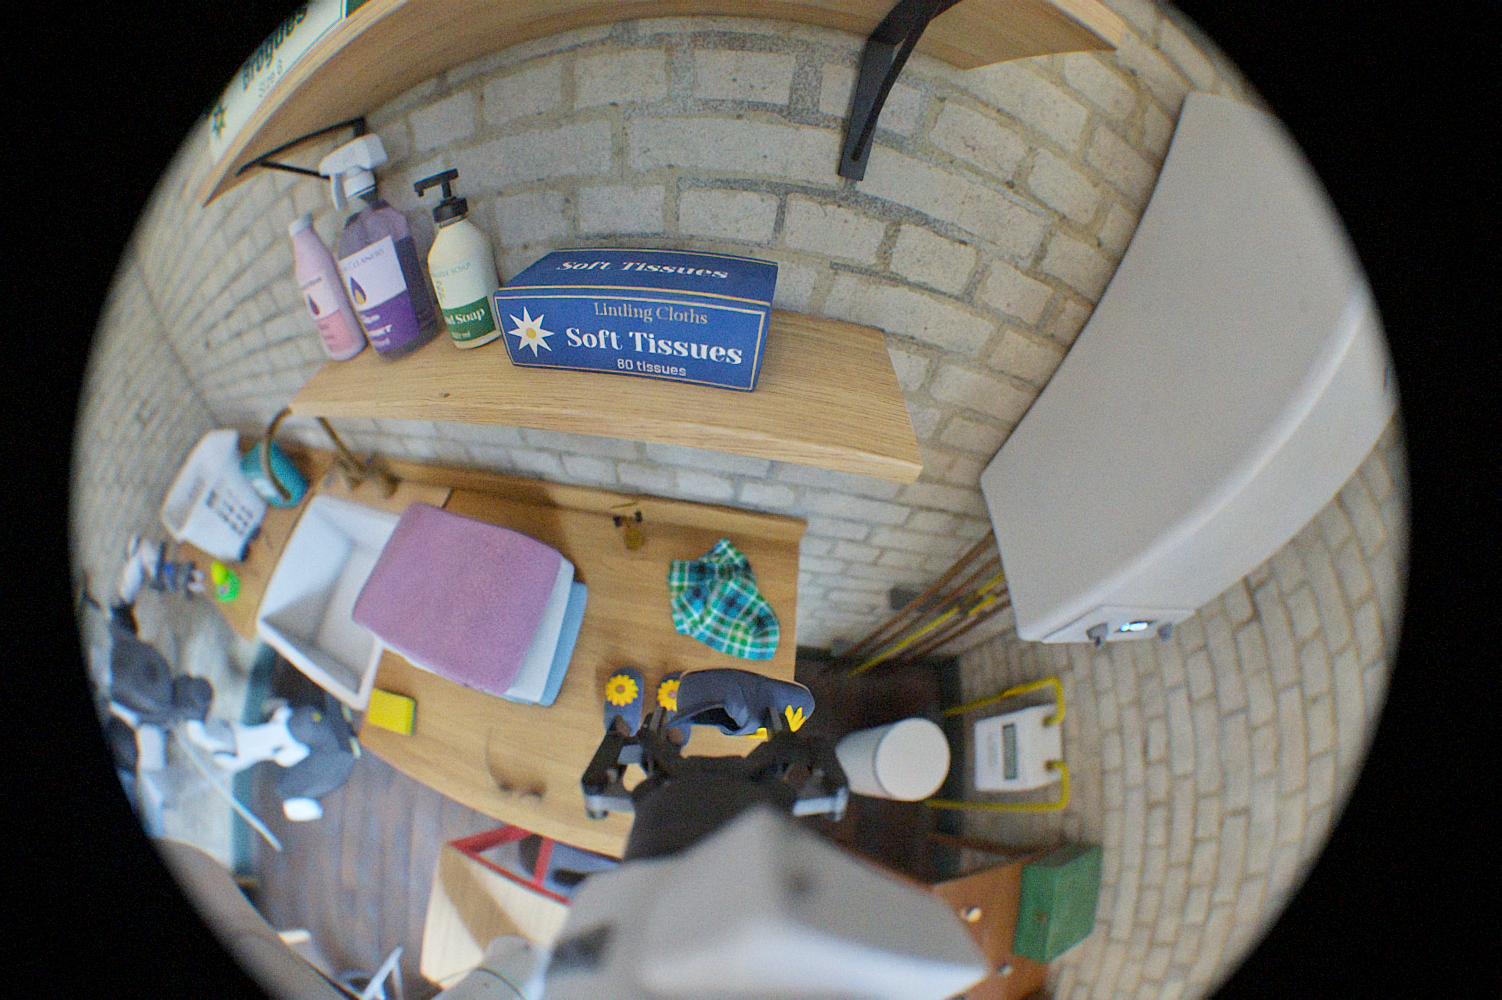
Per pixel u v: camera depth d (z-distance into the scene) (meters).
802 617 1.154
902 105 0.186
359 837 0.691
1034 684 0.854
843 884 0.057
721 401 0.284
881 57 0.145
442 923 0.287
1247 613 0.269
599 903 0.062
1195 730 0.323
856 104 0.191
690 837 0.098
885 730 1.027
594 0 0.078
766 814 0.067
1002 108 0.153
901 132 0.210
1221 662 0.312
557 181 0.271
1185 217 0.106
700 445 0.281
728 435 0.269
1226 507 0.140
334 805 0.721
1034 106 0.135
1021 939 0.345
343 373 0.283
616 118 0.219
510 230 0.311
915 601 0.813
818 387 0.309
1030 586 0.394
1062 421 0.359
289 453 0.681
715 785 0.128
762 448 0.276
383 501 0.687
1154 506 0.218
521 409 0.263
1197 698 0.350
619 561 0.688
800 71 0.176
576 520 0.726
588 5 0.083
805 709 0.279
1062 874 0.380
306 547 0.630
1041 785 0.669
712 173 0.273
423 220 0.276
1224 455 0.134
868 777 0.974
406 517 0.453
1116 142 0.118
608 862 0.811
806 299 0.380
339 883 0.479
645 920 0.055
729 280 0.255
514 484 0.694
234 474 0.424
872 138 0.217
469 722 0.481
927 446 0.537
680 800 0.120
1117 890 0.287
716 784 0.129
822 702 1.418
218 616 0.589
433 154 0.205
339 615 0.709
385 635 0.358
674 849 0.092
